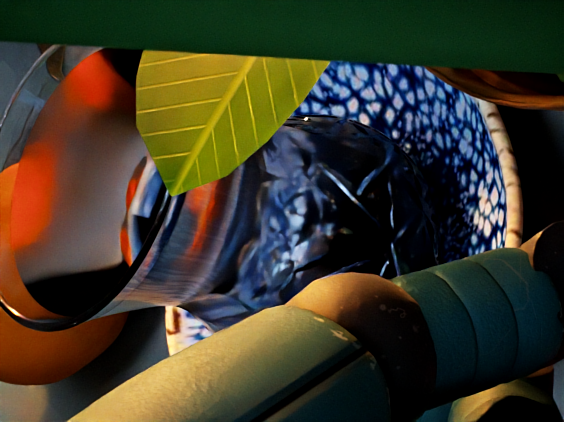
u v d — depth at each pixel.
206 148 0.179
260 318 0.141
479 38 0.059
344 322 0.141
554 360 0.164
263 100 0.173
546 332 0.153
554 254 0.157
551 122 0.309
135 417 0.126
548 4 0.061
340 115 0.341
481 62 0.060
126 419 0.126
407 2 0.056
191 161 0.181
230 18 0.051
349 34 0.055
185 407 0.126
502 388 0.165
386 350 0.141
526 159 0.311
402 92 0.325
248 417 0.126
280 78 0.172
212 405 0.127
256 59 0.181
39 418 0.419
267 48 0.053
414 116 0.324
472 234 0.307
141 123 0.189
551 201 0.304
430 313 0.147
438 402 0.150
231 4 0.050
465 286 0.151
